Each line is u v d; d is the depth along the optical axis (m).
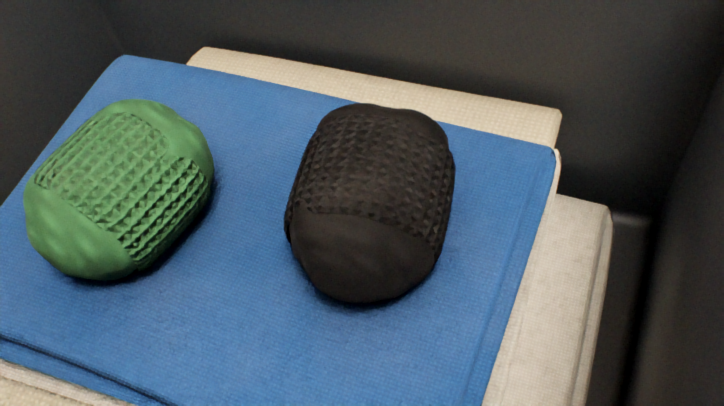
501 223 0.339
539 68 0.403
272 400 0.302
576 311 0.421
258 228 0.350
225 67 0.452
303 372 0.308
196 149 0.328
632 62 0.377
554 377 0.403
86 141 0.319
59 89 0.473
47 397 0.346
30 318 0.336
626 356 0.440
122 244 0.310
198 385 0.309
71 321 0.332
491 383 0.315
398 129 0.309
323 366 0.308
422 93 0.423
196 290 0.334
